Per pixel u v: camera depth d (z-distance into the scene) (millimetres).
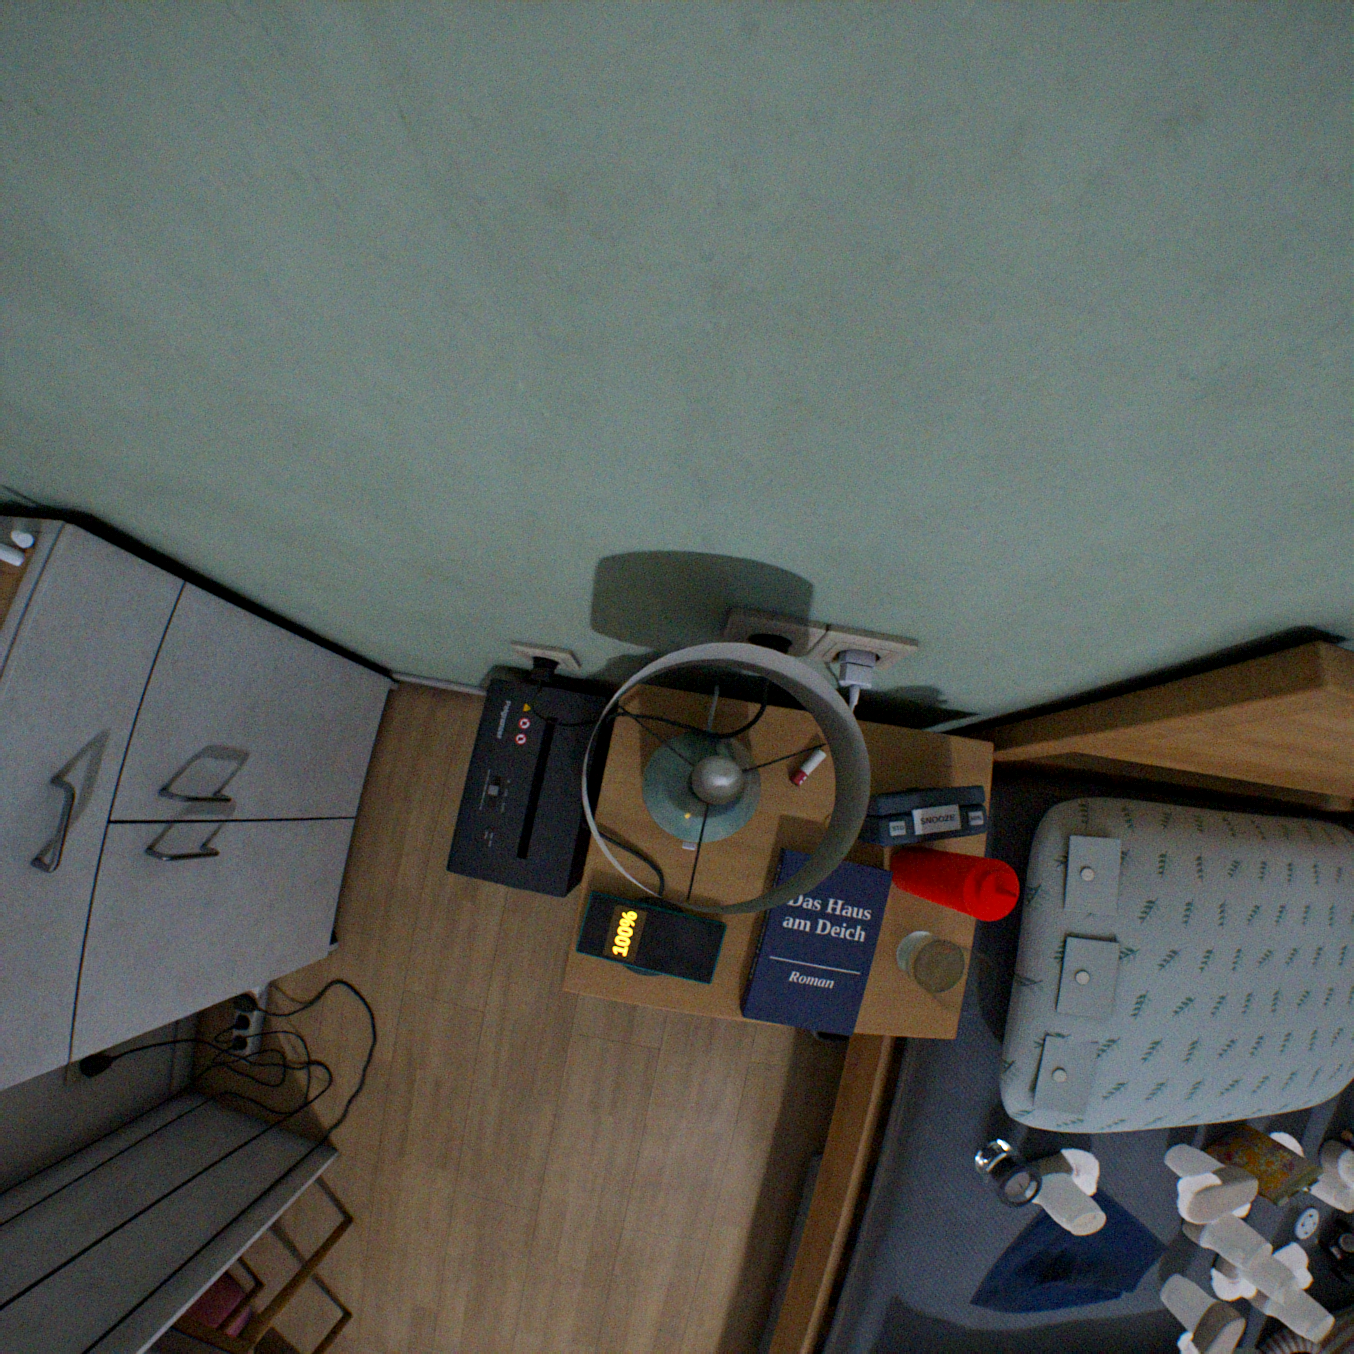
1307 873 465
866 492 247
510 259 149
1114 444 173
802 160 106
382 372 209
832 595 372
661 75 90
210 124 98
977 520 247
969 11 66
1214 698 312
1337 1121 493
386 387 220
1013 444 190
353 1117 938
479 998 1013
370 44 83
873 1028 508
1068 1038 457
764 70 86
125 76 81
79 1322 366
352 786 1015
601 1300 838
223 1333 517
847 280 139
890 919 537
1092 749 507
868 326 154
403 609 605
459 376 209
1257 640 282
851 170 106
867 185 109
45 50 69
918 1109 584
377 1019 997
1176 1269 456
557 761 778
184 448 286
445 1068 974
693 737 493
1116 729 412
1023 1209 499
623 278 153
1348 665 232
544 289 160
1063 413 167
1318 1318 340
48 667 398
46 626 390
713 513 294
